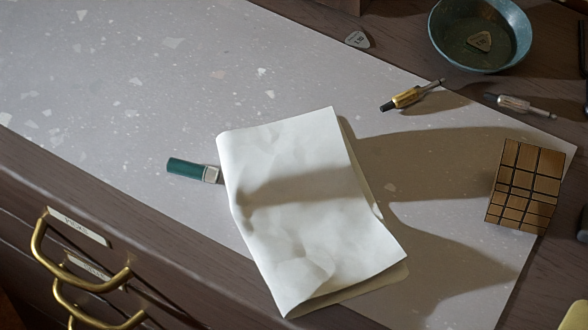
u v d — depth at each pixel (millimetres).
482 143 944
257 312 818
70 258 987
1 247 1102
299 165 870
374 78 980
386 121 949
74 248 960
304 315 817
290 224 865
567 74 1009
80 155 890
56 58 957
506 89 989
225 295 825
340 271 829
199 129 922
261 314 817
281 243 845
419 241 871
